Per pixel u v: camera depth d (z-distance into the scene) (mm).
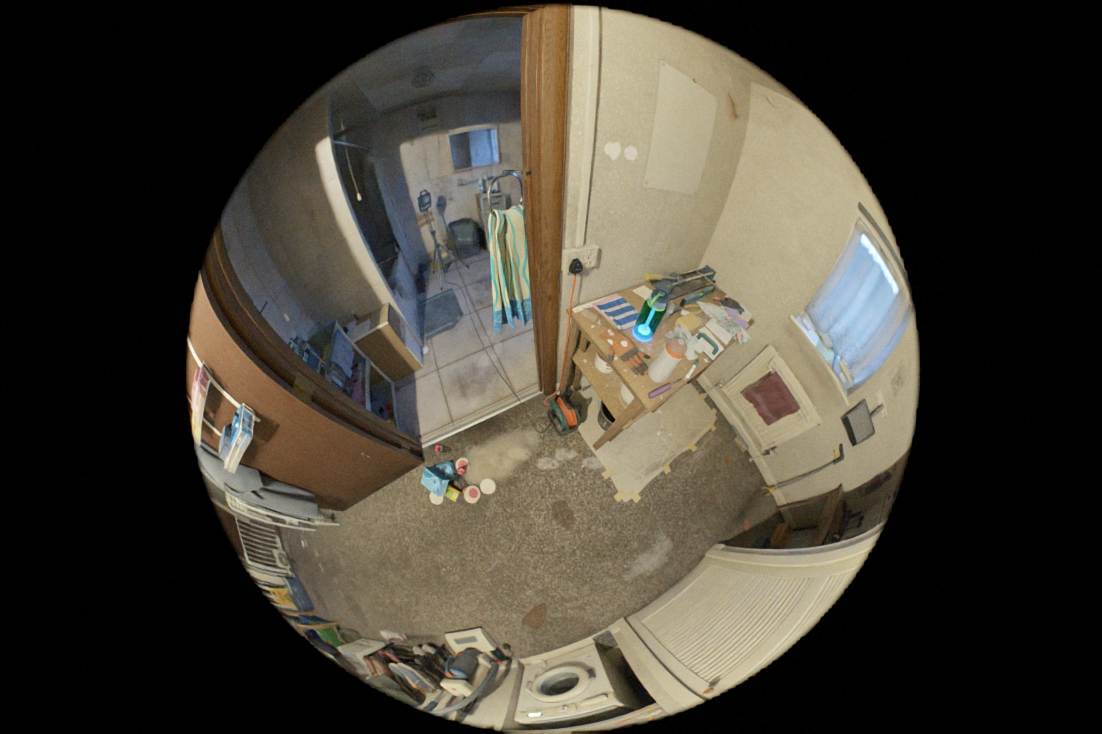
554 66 148
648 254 910
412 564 865
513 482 1251
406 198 1810
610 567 947
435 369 1692
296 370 421
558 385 1540
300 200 364
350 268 946
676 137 408
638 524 1094
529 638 636
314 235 605
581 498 1202
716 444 1356
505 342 1852
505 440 1400
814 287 527
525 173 455
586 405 1547
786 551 364
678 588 748
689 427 1442
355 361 1164
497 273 845
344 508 938
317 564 547
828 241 315
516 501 1185
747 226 757
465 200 2275
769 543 744
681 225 831
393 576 772
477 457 1327
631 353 786
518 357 1768
